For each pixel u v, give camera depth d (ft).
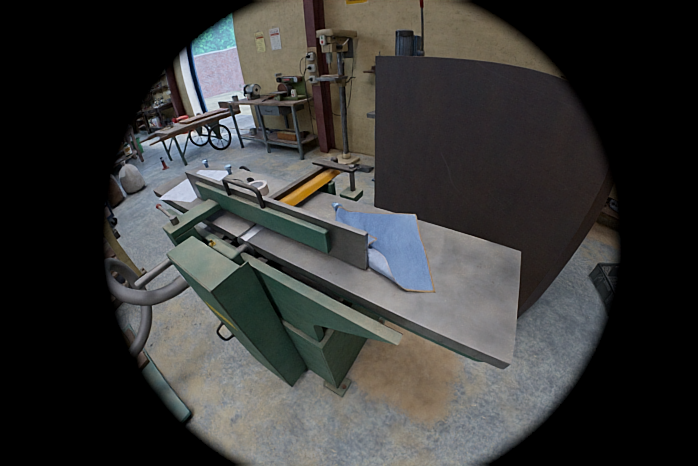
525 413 3.034
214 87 36.628
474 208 3.562
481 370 3.658
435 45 6.934
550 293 4.746
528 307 4.259
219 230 2.423
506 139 2.701
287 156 11.240
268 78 11.068
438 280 1.757
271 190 2.923
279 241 2.152
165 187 3.187
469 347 1.356
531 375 3.491
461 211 3.830
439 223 4.436
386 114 4.695
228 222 2.416
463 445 2.829
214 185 2.355
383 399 3.398
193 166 11.037
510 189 2.902
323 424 3.147
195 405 3.220
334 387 3.509
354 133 10.637
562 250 2.514
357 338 3.517
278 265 2.472
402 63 3.738
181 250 1.965
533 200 2.665
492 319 1.484
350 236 1.672
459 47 6.626
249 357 3.930
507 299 1.597
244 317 2.017
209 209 2.341
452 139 3.463
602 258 5.434
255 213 2.099
